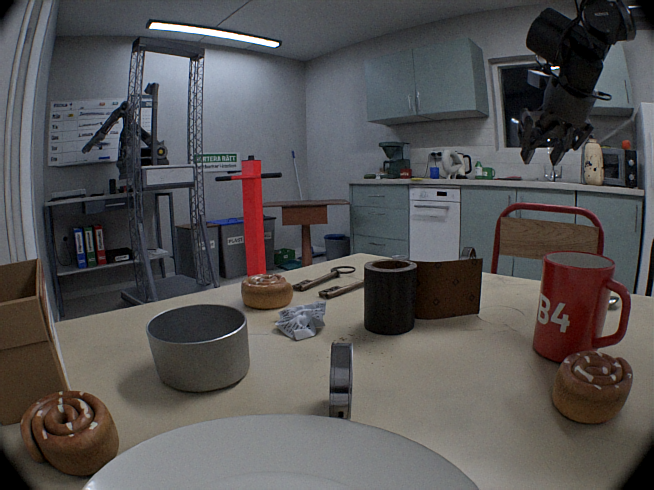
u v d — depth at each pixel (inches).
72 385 9.31
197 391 10.02
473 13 101.35
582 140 16.81
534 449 6.46
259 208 59.32
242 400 10.00
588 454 5.50
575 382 7.12
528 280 20.59
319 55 159.42
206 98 134.12
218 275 128.67
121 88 107.59
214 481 6.15
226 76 139.00
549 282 10.66
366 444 7.15
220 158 142.40
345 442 7.31
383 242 118.88
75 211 101.51
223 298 20.00
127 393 9.60
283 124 163.64
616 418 6.31
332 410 8.30
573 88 13.19
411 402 9.65
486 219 91.12
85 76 95.99
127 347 12.98
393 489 5.82
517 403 8.62
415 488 5.66
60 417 6.06
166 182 84.91
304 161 175.06
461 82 99.57
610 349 10.13
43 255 66.48
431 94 108.36
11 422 6.05
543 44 13.17
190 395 10.04
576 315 9.62
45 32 43.50
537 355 11.21
